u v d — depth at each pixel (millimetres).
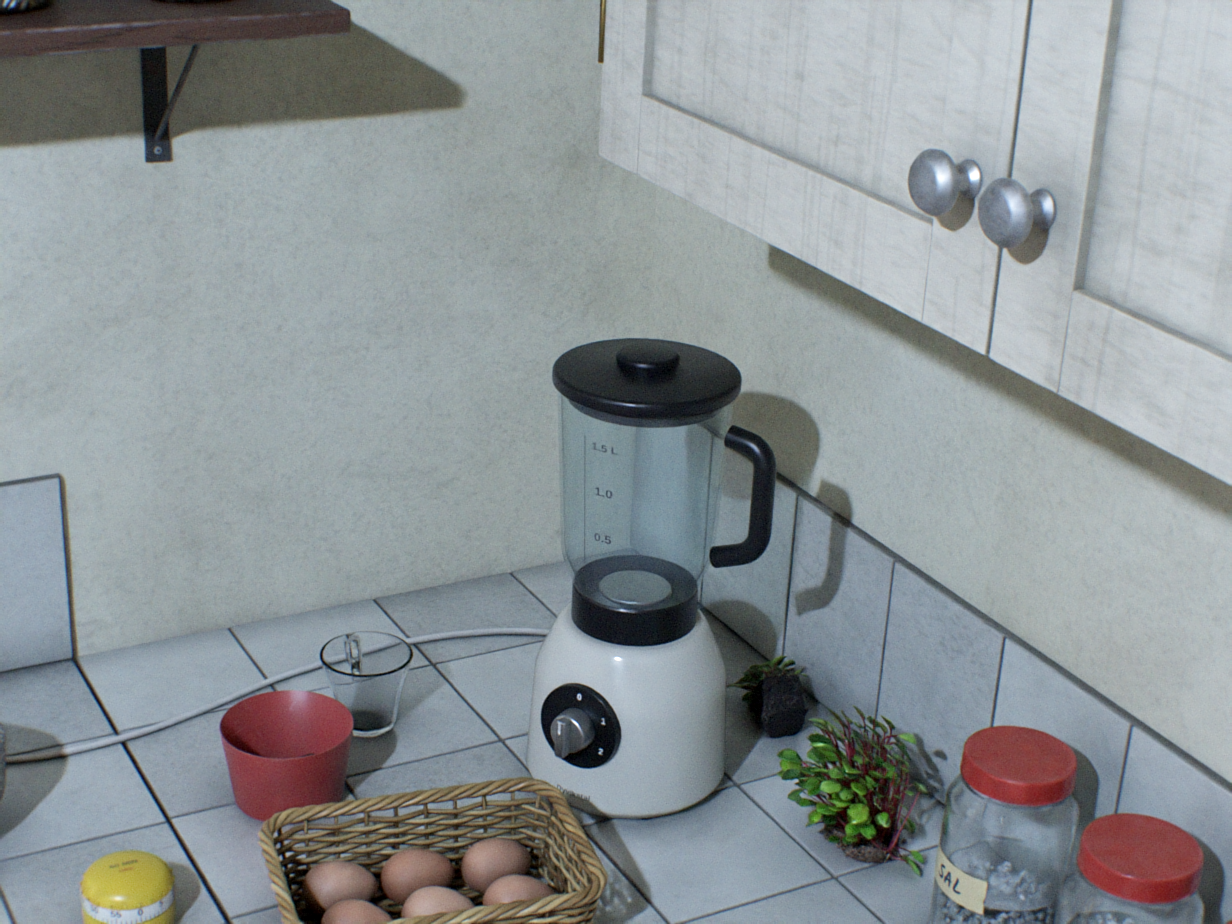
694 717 1608
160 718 1747
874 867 1589
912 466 1656
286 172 1763
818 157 1154
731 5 1209
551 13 1829
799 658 1840
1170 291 919
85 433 1765
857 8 1096
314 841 1506
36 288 1693
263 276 1791
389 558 1972
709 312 1906
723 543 1929
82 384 1746
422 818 1624
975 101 1008
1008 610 1573
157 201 1716
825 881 1569
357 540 1946
